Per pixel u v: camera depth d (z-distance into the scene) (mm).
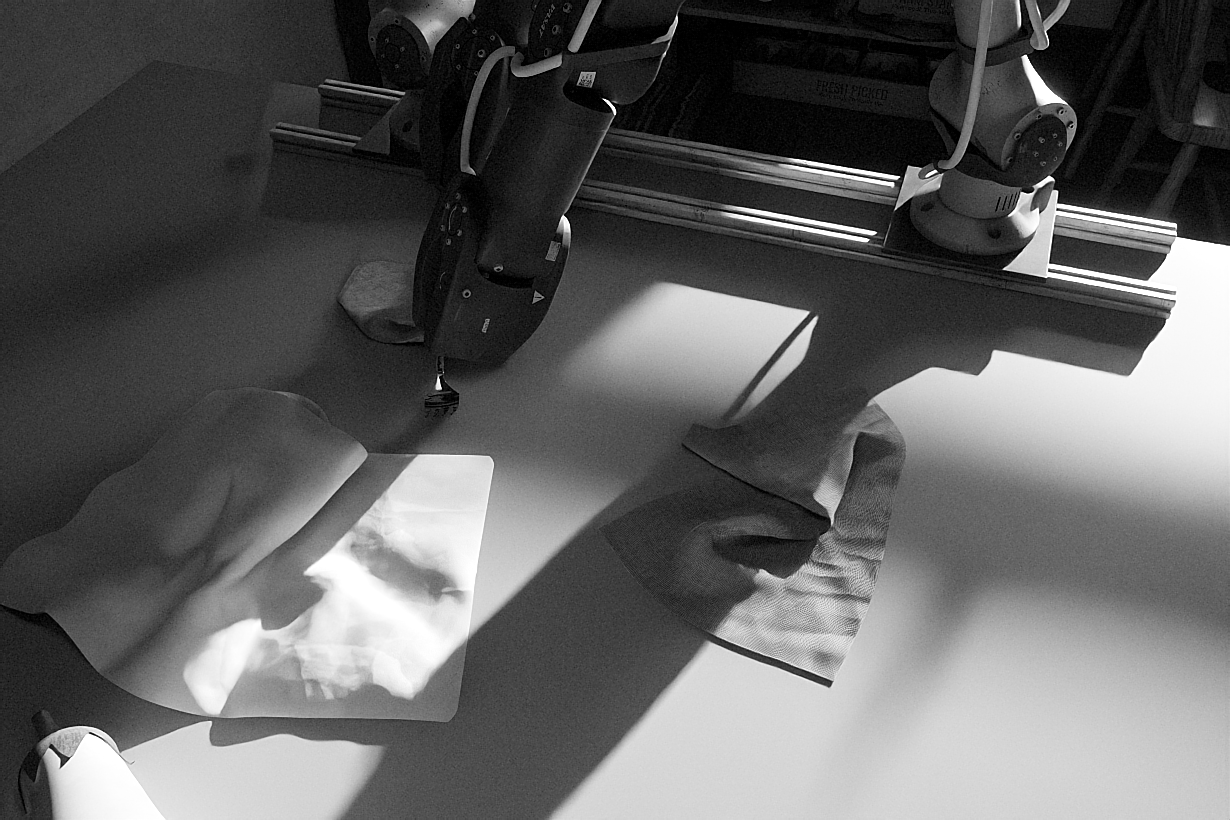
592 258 965
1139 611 695
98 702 662
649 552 733
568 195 753
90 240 997
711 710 651
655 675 668
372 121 1137
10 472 796
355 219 1013
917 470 782
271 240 992
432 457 794
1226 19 2615
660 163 1067
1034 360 862
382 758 633
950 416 820
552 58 679
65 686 670
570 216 1011
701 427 815
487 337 800
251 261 971
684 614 698
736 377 854
